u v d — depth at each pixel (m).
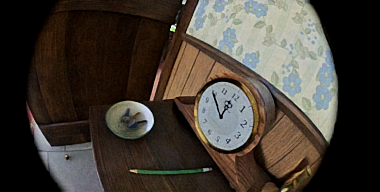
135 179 0.164
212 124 0.245
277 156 0.250
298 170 0.181
